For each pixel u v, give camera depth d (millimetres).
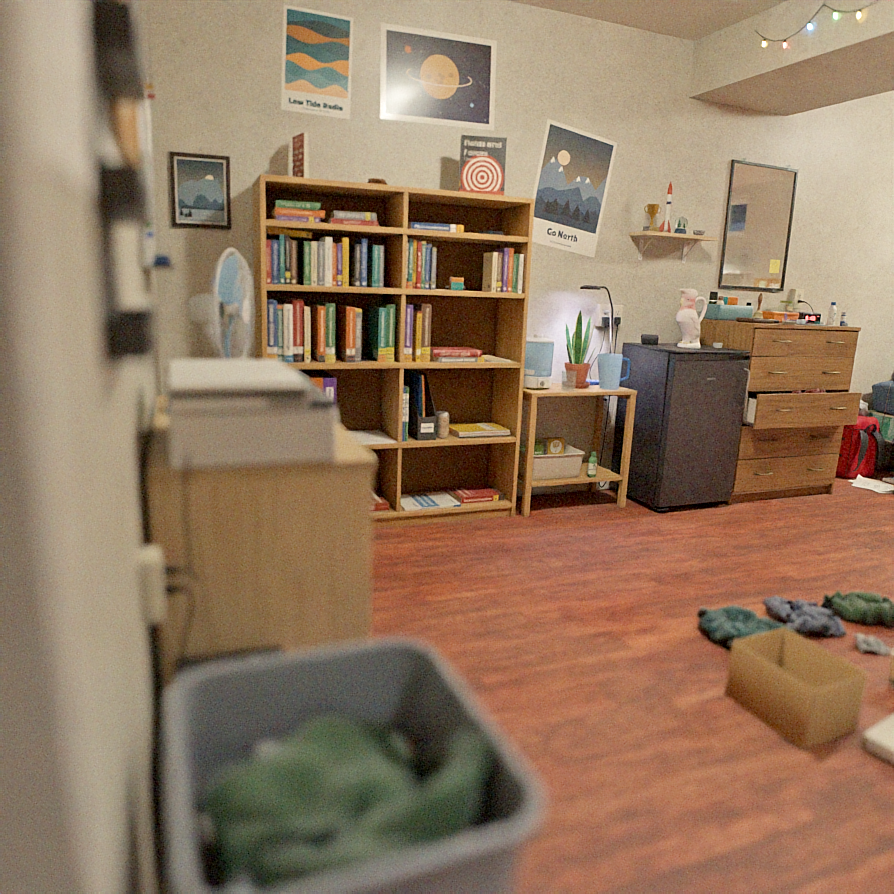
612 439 3896
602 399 3751
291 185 2777
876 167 4164
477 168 3051
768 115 3790
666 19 3258
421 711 1036
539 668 2043
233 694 961
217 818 789
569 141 3399
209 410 1289
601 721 1796
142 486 1402
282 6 2808
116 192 754
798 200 3998
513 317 3278
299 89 2905
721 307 3747
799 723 1704
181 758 825
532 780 755
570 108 3363
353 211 3083
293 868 740
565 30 3264
